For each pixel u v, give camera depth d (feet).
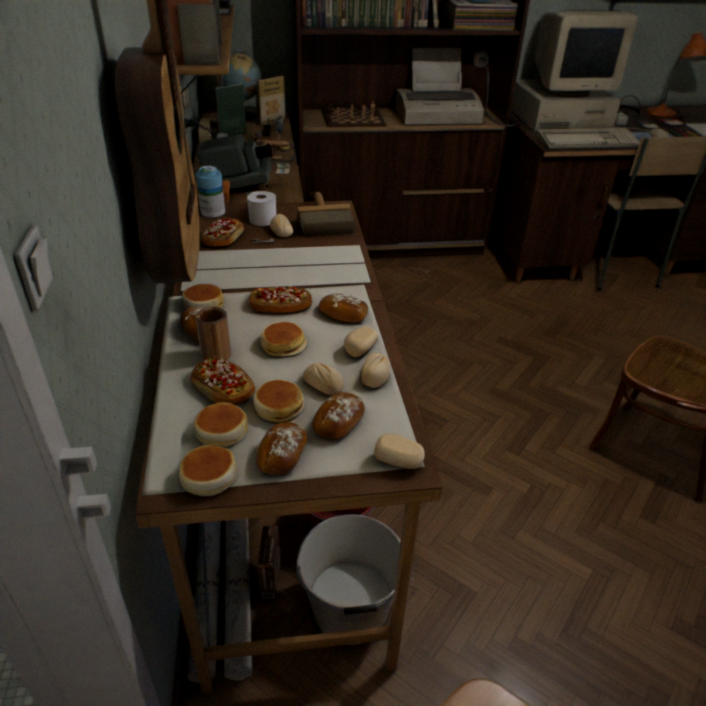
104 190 3.904
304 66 10.181
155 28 3.989
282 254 6.144
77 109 3.431
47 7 3.034
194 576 6.067
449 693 5.429
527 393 8.629
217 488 3.740
